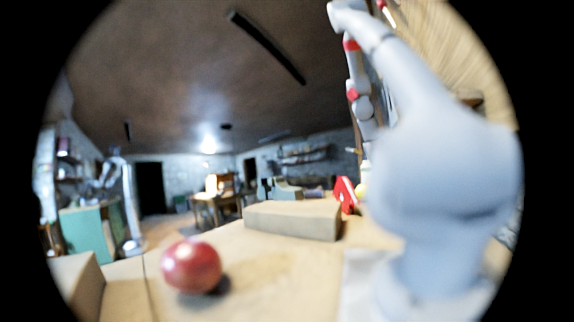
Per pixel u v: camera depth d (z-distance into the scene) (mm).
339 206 249
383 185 62
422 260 51
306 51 1043
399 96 76
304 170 4518
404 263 67
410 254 62
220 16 571
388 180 61
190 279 90
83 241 601
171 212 4067
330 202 282
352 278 105
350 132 3506
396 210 54
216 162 5836
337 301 91
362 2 103
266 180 542
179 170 4435
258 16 633
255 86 1588
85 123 894
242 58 1069
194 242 119
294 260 168
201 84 1326
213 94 1591
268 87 1646
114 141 1886
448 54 75
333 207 241
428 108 52
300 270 146
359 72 276
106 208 1144
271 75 1402
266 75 1392
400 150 51
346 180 329
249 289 120
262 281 132
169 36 584
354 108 355
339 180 353
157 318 64
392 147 54
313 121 3094
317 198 560
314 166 4292
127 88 884
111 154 2467
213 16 554
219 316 83
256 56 1071
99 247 768
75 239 510
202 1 405
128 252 1164
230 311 90
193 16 500
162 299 88
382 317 55
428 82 51
